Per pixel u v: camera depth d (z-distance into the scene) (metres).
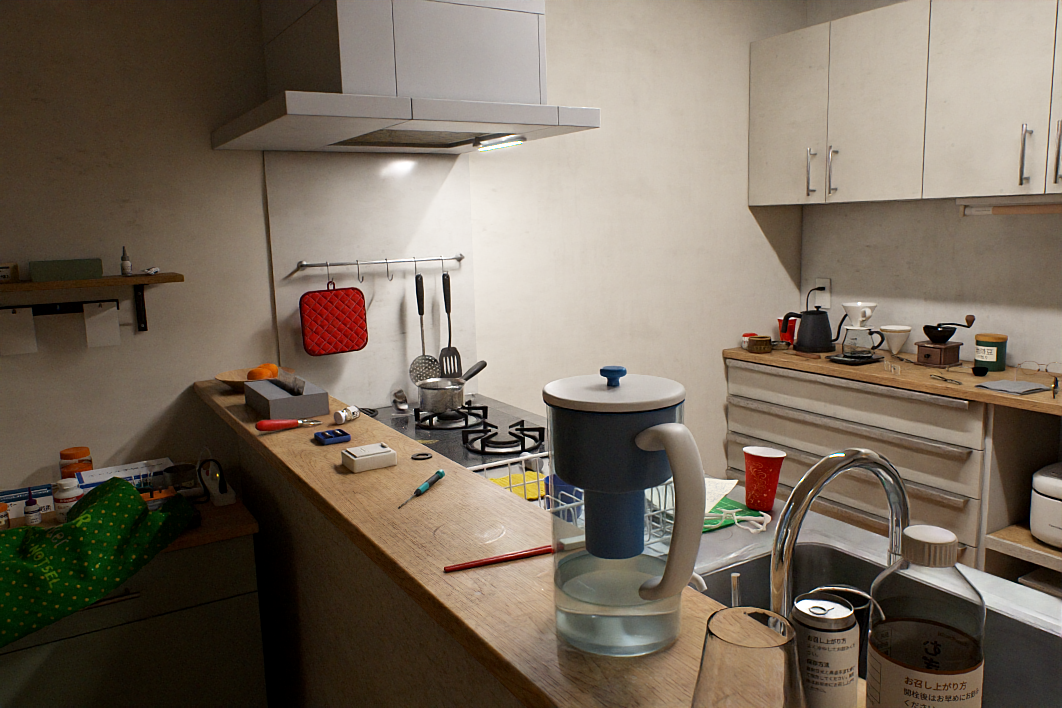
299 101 1.564
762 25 3.167
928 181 2.577
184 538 1.697
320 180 2.344
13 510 1.840
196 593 1.733
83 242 2.061
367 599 1.442
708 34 3.032
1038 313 2.638
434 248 2.553
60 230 2.032
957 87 2.466
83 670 1.636
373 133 2.031
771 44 3.048
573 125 1.891
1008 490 2.491
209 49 2.159
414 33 1.744
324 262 2.378
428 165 2.510
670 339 3.113
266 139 1.975
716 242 3.177
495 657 0.784
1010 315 2.714
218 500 1.871
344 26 1.665
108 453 2.148
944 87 2.501
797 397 2.993
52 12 1.969
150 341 2.169
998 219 2.715
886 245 3.080
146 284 2.020
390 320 2.505
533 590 0.913
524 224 2.720
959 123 2.473
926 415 2.559
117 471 1.976
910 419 2.608
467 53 1.813
